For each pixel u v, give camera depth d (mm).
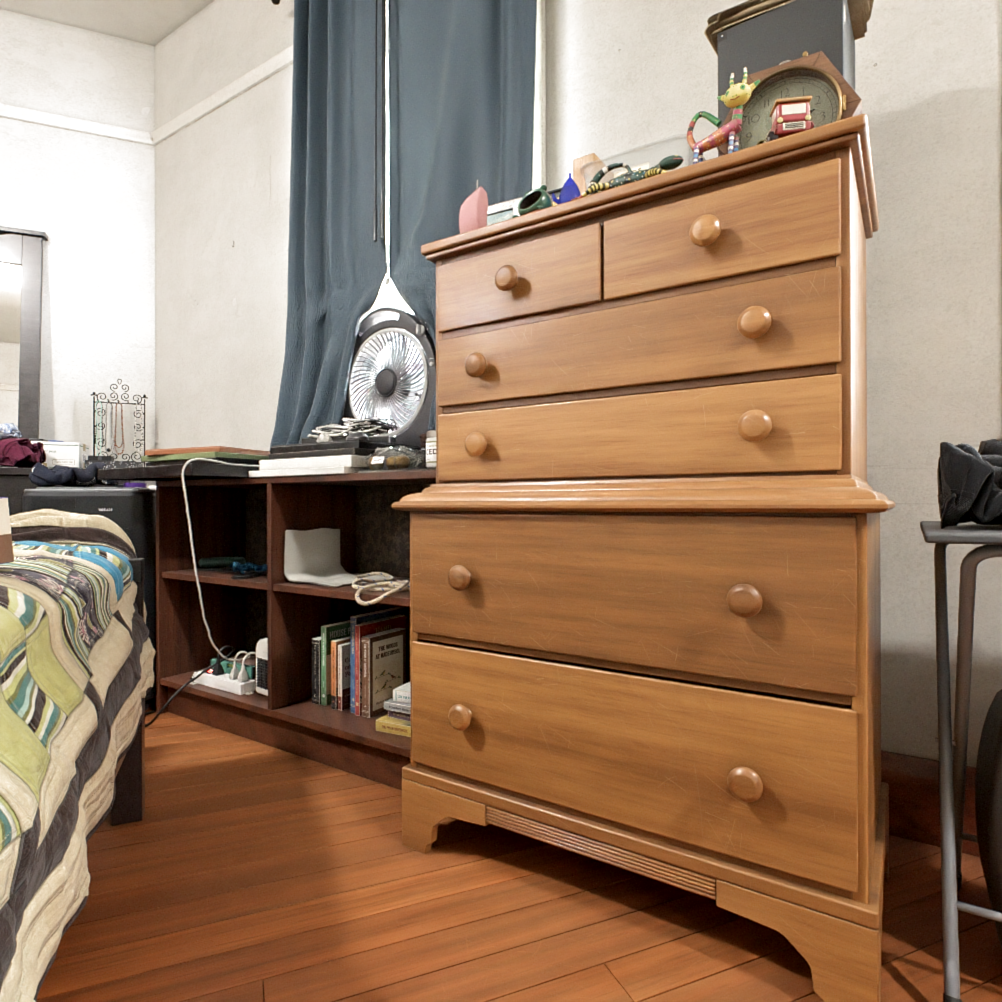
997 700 971
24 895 542
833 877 862
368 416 2076
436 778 1243
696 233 992
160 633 2103
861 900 851
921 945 997
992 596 1249
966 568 837
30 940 589
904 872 1194
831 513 871
